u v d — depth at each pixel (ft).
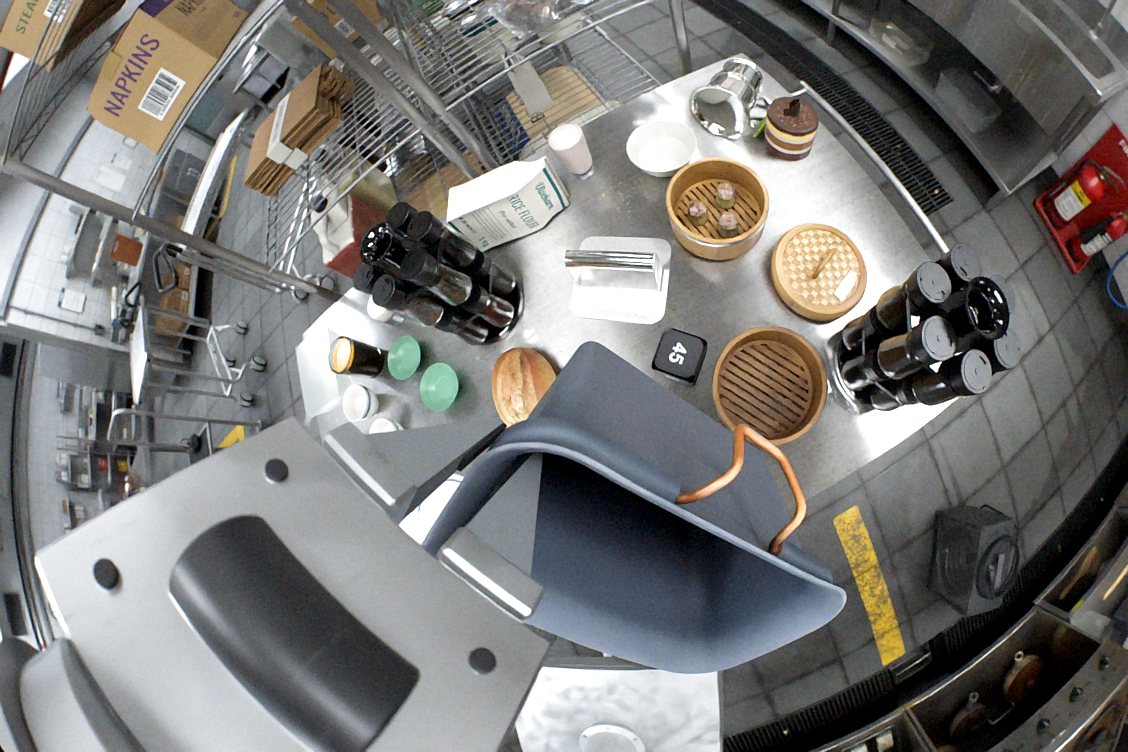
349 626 0.170
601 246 2.040
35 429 5.748
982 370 0.753
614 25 5.628
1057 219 2.648
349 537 0.242
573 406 0.575
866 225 1.637
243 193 9.377
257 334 7.307
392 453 0.359
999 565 2.046
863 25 3.569
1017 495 2.772
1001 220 3.237
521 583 0.314
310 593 0.168
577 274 1.989
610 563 0.779
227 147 3.862
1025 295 3.036
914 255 1.534
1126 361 2.023
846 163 1.703
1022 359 2.992
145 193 1.075
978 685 1.971
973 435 3.165
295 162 2.237
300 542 0.212
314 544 0.219
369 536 0.253
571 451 0.414
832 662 3.249
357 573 0.224
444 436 0.434
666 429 0.712
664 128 1.908
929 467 3.325
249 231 8.498
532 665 0.240
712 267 1.858
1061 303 2.754
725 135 1.921
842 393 1.582
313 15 0.980
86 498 8.011
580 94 4.320
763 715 3.343
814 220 1.728
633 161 1.871
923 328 0.837
